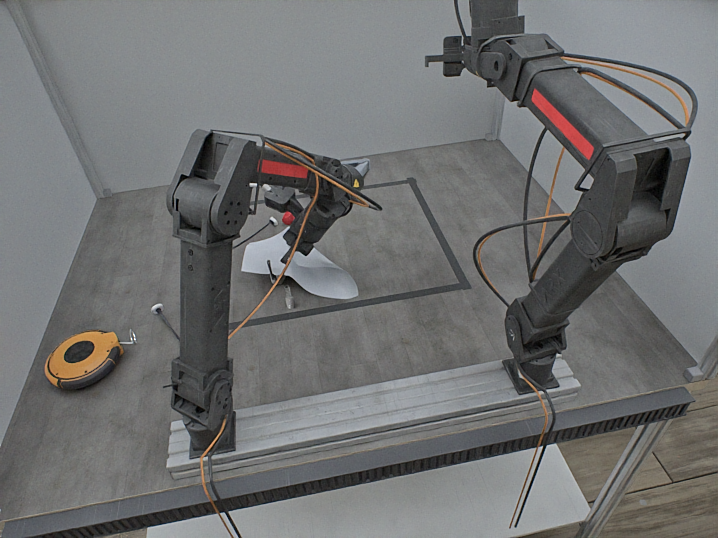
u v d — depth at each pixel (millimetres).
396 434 795
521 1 1256
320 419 786
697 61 761
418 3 1255
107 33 1174
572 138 541
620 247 518
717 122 744
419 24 1288
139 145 1361
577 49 1059
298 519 1346
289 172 713
